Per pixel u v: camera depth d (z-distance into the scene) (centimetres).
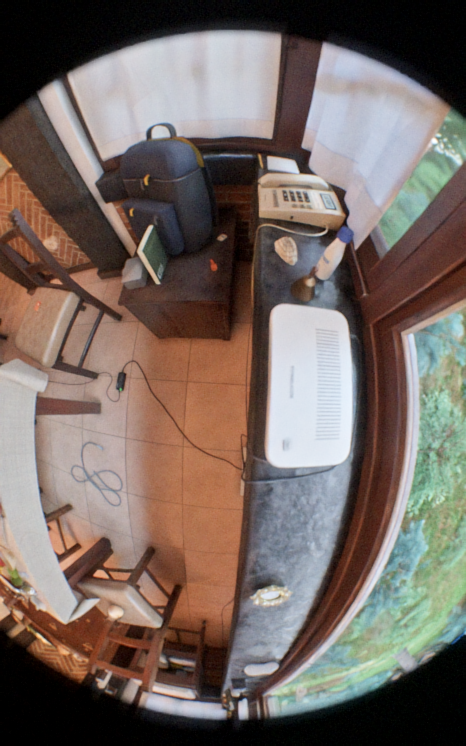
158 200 45.0
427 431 107.3
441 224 10.2
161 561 87.9
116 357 109.0
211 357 108.8
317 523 27.2
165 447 101.1
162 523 93.3
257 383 31.7
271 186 36.4
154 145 26.7
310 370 27.4
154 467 99.2
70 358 109.1
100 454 99.6
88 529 89.7
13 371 37.4
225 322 85.4
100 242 83.3
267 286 33.9
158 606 60.0
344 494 28.0
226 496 96.9
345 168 22.2
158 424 103.0
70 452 99.1
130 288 66.2
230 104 22.3
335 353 27.8
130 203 45.0
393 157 8.3
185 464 99.7
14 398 39.1
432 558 81.2
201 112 25.3
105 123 19.1
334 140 16.7
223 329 93.7
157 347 109.8
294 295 33.4
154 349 109.6
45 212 54.0
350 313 33.2
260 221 37.1
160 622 43.9
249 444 37.3
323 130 16.8
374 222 17.8
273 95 16.5
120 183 50.1
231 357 108.8
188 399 105.2
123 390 105.2
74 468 97.3
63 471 96.5
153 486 97.3
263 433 30.0
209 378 107.0
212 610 78.7
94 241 81.0
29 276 59.5
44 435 100.2
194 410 104.3
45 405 59.4
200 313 77.3
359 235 22.4
